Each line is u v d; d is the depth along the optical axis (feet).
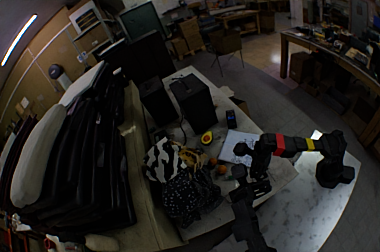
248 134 2.484
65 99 2.202
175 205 1.440
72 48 6.106
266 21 10.684
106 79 2.922
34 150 0.700
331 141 1.247
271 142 1.293
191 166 1.920
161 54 4.411
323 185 1.823
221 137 2.665
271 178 1.907
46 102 7.009
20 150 1.093
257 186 1.435
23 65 4.261
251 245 0.829
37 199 0.594
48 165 0.838
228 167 2.251
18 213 0.658
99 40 5.320
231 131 2.632
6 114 4.612
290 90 6.299
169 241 1.411
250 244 0.838
